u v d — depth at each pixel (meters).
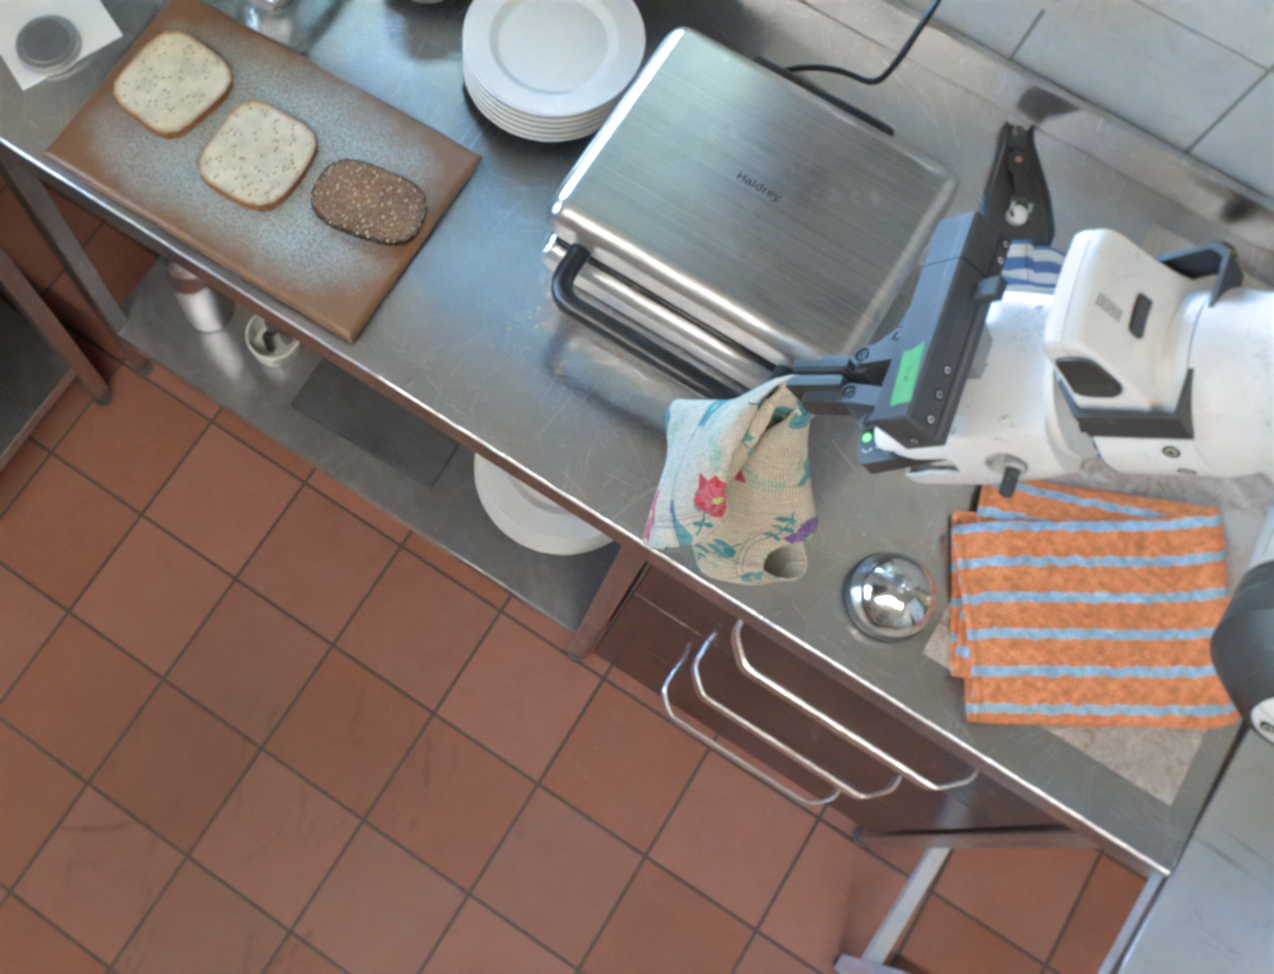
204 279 1.354
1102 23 1.218
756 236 1.172
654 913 1.966
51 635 2.111
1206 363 0.554
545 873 1.986
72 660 2.097
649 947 1.950
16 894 1.986
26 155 1.367
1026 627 1.165
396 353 1.291
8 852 2.005
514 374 1.283
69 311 2.289
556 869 1.987
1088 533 1.189
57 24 1.403
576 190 1.189
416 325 1.301
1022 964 1.935
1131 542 1.188
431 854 1.997
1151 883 1.216
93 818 2.019
